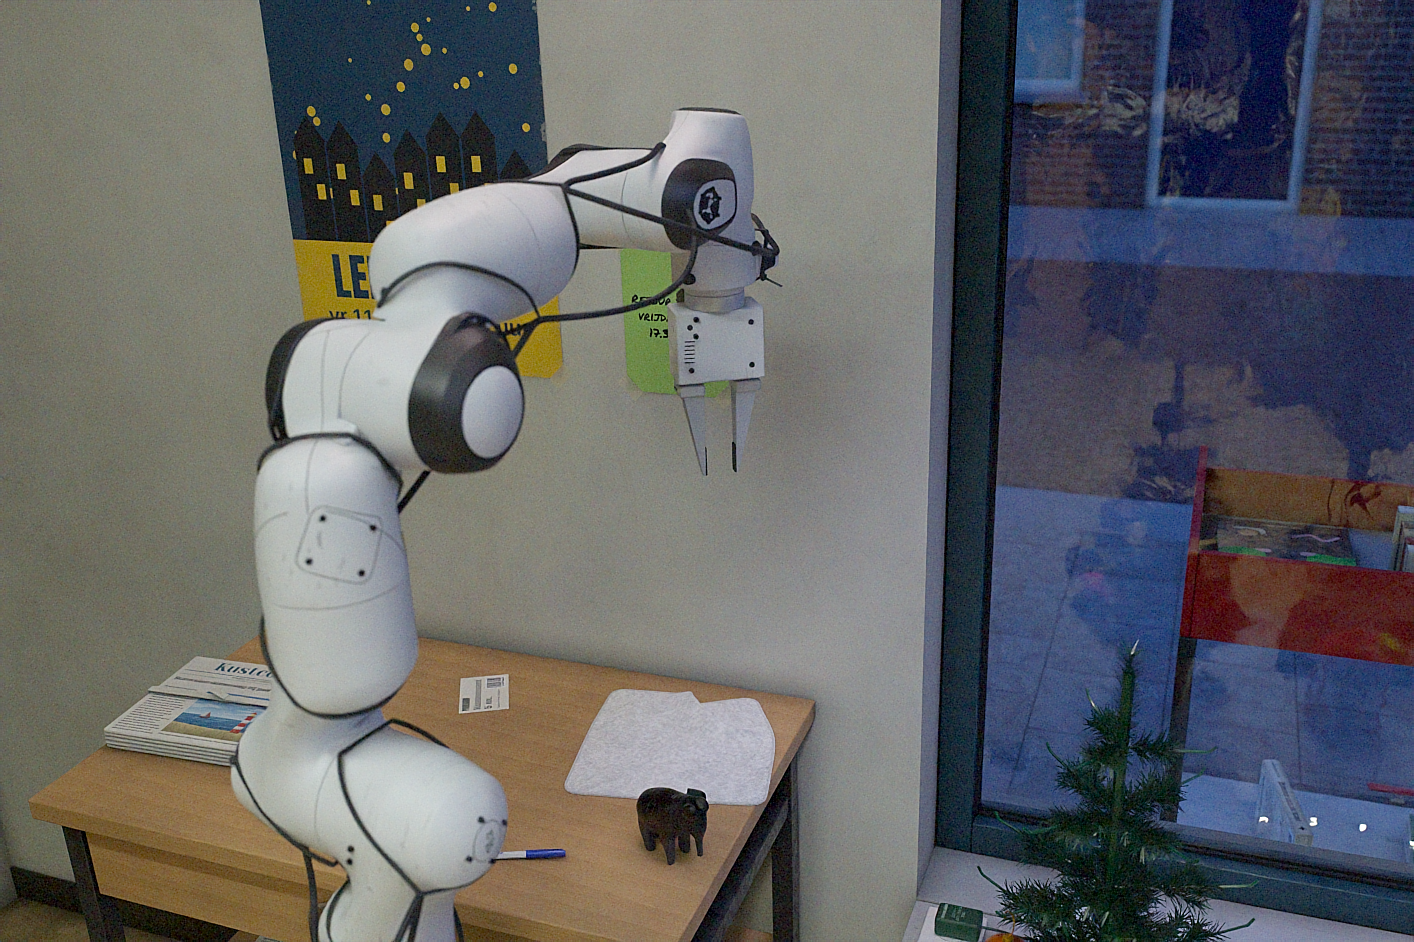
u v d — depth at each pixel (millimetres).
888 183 1646
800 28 1618
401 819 1027
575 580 2017
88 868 1815
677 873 1588
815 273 1719
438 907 1094
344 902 1130
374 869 1046
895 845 1983
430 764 1054
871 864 2010
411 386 984
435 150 1845
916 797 1941
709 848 1629
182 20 1915
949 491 1899
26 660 2523
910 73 1592
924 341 1700
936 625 1930
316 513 972
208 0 1889
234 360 2098
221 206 2004
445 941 1142
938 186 1641
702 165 1301
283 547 980
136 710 1912
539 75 1754
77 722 2534
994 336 1806
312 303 2006
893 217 1659
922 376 1717
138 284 2112
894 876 2003
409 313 1037
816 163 1669
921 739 1908
